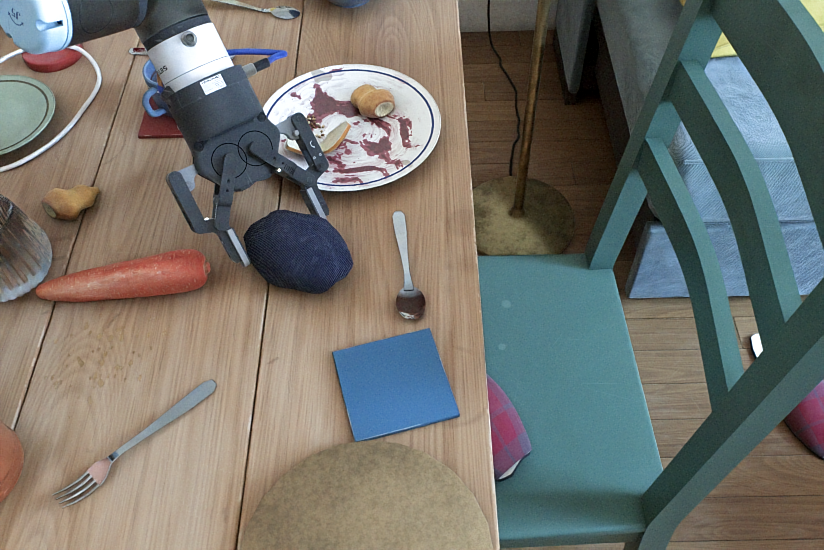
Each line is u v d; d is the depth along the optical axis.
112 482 0.627
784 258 0.664
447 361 0.687
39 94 0.894
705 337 0.783
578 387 1.000
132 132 0.874
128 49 0.964
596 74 1.856
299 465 0.621
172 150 0.855
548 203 1.771
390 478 0.613
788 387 0.633
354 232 0.778
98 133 0.874
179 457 0.638
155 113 0.846
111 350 0.702
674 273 1.503
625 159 0.972
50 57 0.940
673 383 1.513
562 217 1.748
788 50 0.656
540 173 1.858
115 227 0.790
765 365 0.647
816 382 0.628
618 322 1.058
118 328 0.715
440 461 0.631
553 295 1.087
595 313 1.068
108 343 0.706
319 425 0.652
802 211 1.355
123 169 0.839
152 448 0.644
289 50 0.956
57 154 0.855
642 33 1.472
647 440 0.954
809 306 0.587
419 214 0.791
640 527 0.894
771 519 1.349
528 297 1.086
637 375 1.009
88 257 0.767
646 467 0.933
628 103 1.505
